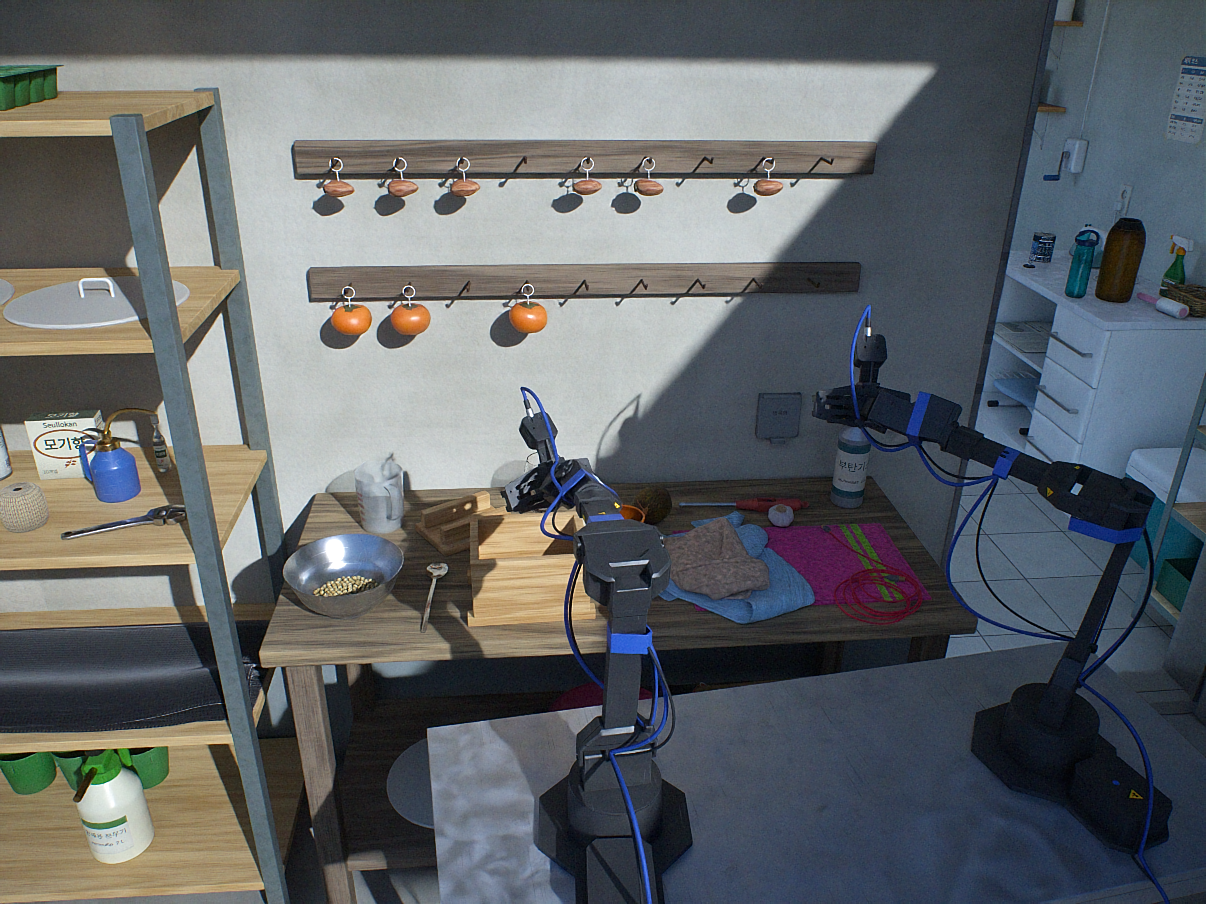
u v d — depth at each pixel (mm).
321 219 1838
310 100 1743
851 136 1867
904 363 2093
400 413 2030
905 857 1255
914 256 1988
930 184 1924
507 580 1606
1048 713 1358
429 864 1888
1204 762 1416
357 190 1821
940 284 2021
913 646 1781
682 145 1822
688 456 2142
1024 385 4171
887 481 2222
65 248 1814
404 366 1985
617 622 1087
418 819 1956
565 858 1235
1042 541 3496
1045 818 1317
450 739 1442
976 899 1196
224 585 1662
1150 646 2932
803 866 1240
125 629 2062
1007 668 1614
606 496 1272
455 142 1780
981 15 1790
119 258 1832
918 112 1859
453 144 1781
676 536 1912
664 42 1759
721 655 2393
